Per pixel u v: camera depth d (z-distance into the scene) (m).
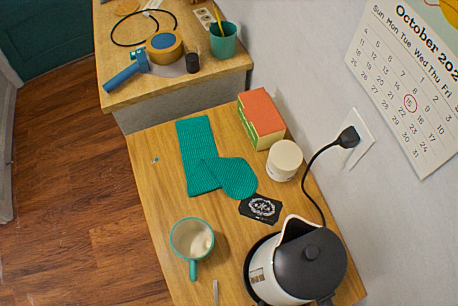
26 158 1.676
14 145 1.722
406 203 0.385
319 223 0.643
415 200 0.362
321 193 0.676
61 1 1.567
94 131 1.771
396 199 0.408
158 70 0.816
